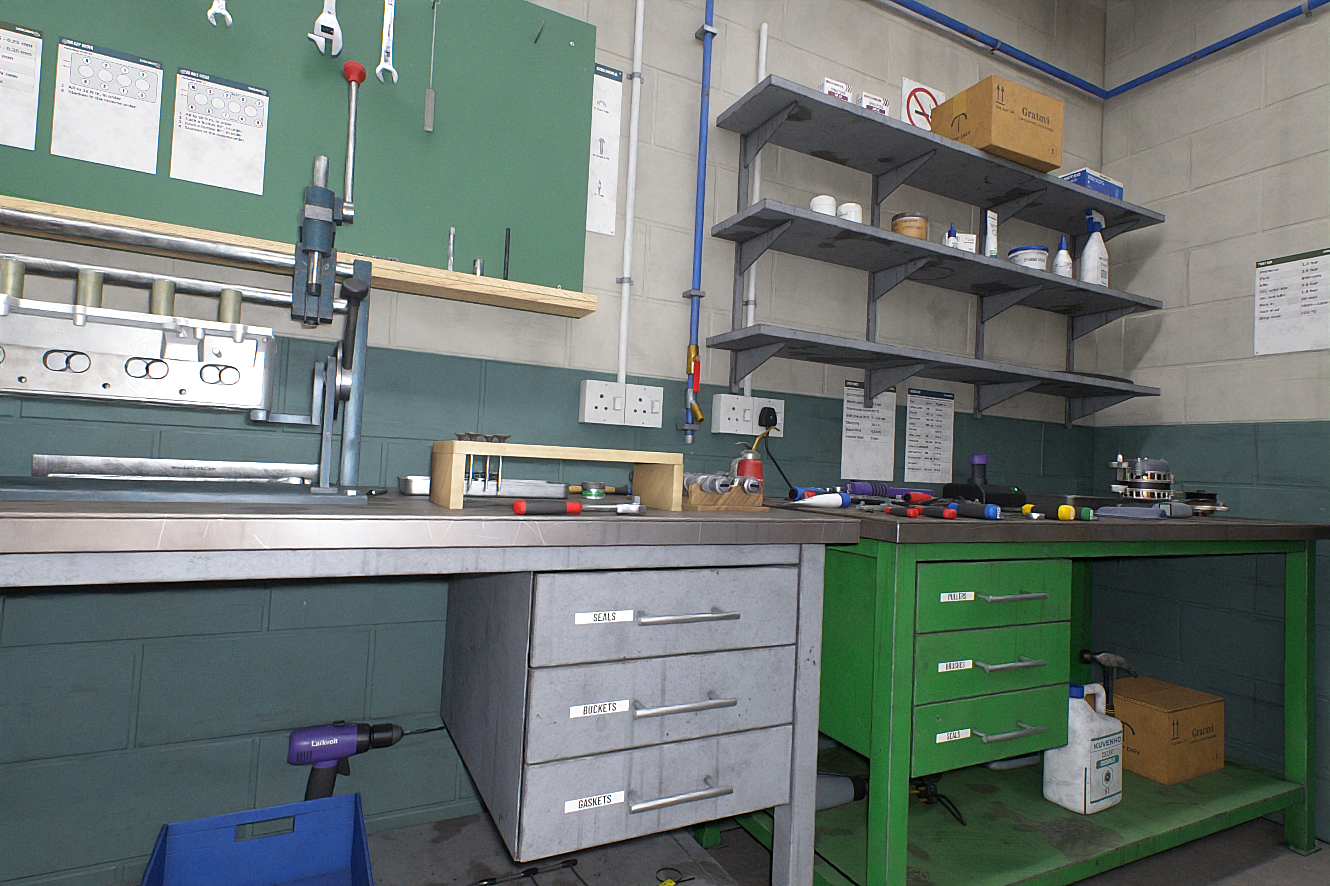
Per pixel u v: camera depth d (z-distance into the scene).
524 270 1.618
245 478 1.281
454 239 1.500
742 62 1.941
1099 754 1.717
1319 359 2.078
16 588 1.229
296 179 1.407
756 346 1.811
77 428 1.269
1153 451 2.460
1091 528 1.459
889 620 1.267
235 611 1.375
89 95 1.259
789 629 1.156
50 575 0.730
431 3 1.532
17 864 1.226
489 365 1.608
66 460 1.207
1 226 1.177
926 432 2.246
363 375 1.251
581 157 1.687
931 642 1.298
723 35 1.916
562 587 0.977
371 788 1.483
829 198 1.792
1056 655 1.462
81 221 1.079
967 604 1.343
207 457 1.358
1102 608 2.580
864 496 1.747
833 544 1.418
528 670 1.015
